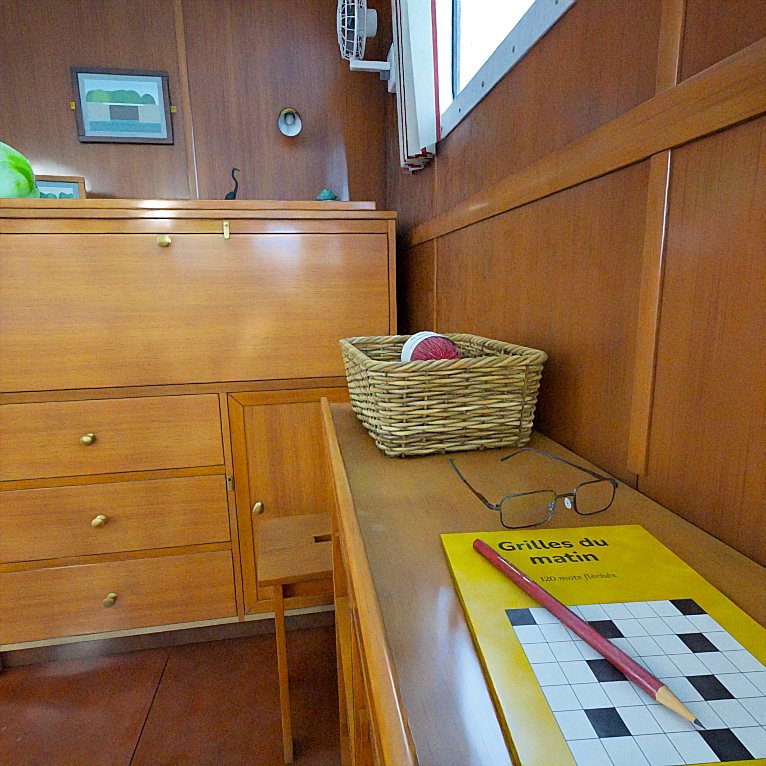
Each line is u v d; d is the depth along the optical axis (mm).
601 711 208
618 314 463
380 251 1248
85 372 1183
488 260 774
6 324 1136
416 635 264
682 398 389
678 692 217
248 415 1271
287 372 1264
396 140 1419
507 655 241
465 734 205
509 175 683
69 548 1253
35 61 1404
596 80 478
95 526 1225
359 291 1257
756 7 312
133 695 1225
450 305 984
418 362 499
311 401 1288
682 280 383
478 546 331
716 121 338
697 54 359
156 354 1203
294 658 1337
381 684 204
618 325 464
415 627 270
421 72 939
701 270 365
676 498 401
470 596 287
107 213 1121
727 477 351
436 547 353
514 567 302
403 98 1020
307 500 1340
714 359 357
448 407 521
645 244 416
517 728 201
